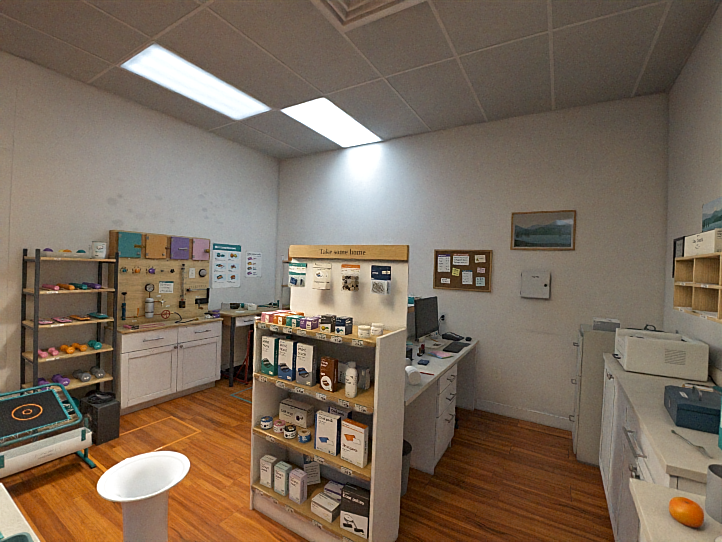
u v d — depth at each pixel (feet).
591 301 9.645
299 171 15.647
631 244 9.168
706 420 3.753
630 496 4.614
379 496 5.027
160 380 10.514
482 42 7.291
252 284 15.161
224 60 8.301
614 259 9.370
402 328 5.708
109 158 10.095
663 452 3.313
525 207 10.612
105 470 7.127
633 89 8.759
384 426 5.088
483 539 5.704
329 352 6.505
